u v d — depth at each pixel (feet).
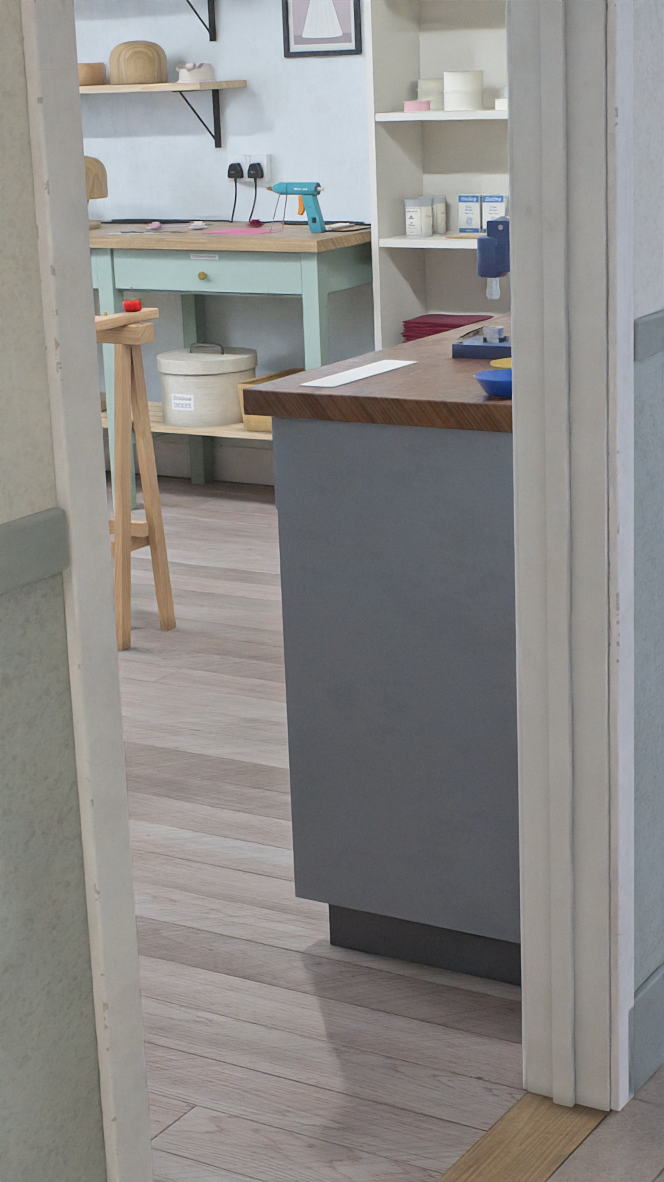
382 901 10.540
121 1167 5.819
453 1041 9.763
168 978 10.548
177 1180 8.651
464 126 20.094
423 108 19.469
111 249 20.698
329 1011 10.117
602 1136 8.866
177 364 20.908
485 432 9.581
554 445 8.377
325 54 20.747
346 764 10.452
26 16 5.017
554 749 8.719
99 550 5.443
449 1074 9.450
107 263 20.738
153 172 22.249
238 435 20.635
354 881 10.603
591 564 8.463
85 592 5.410
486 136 19.998
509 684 9.839
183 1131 9.043
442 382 10.104
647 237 8.452
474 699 9.961
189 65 20.893
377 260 19.894
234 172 21.470
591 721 8.638
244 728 14.388
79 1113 5.699
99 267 20.802
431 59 20.107
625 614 8.537
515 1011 10.040
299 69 21.011
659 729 9.119
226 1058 9.684
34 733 5.361
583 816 8.769
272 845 12.261
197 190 22.009
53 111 5.102
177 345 22.630
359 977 10.474
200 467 22.497
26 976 5.435
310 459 10.124
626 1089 9.095
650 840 9.162
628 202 8.140
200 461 22.478
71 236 5.211
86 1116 5.729
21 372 5.170
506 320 12.242
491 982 10.356
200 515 21.058
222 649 16.312
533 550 8.588
